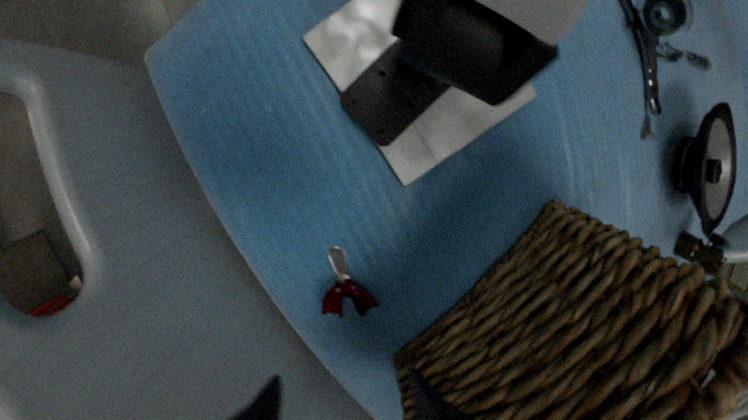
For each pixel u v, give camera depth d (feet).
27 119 2.606
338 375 1.220
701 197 0.547
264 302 1.225
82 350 0.362
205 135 0.823
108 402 0.361
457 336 0.891
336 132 0.809
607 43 0.616
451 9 0.271
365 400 1.298
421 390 0.287
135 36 2.296
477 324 0.845
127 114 0.744
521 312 0.685
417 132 0.774
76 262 3.762
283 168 0.855
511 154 0.806
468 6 0.265
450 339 0.905
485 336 0.776
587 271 0.553
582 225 0.650
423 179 0.852
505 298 0.787
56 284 3.559
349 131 0.806
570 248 0.649
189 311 0.768
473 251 0.938
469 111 0.740
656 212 0.834
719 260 0.581
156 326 0.613
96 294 0.463
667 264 0.345
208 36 0.697
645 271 0.379
